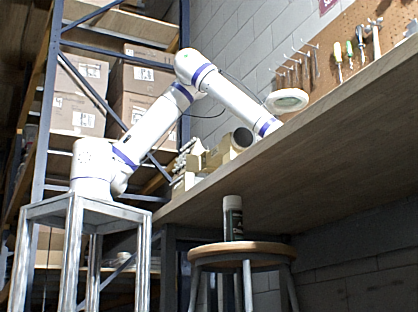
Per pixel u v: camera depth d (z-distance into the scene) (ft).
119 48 14.246
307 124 4.093
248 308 4.385
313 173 5.276
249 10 11.022
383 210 6.522
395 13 6.730
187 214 6.828
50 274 10.637
